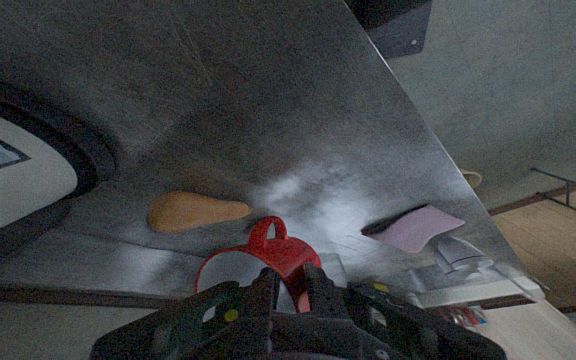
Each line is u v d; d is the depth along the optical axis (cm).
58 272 24.9
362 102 16.8
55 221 22.8
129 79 14.2
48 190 15.2
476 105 96.1
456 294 85.0
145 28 12.1
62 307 25.0
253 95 15.7
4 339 20.8
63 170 15.7
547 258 135.8
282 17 12.2
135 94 15.0
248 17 12.1
